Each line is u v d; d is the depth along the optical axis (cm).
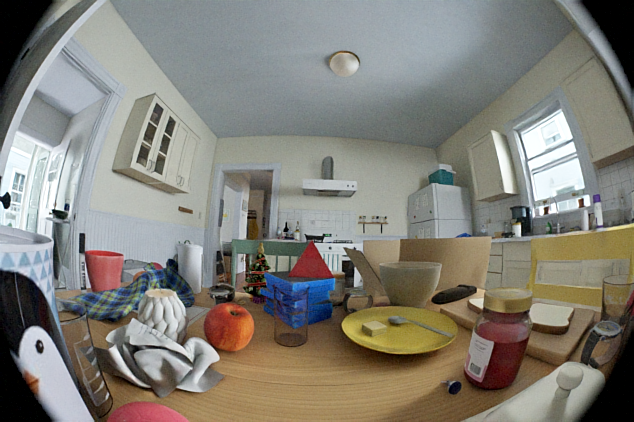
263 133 322.4
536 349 10.4
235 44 138.7
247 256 658.3
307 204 313.3
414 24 108.3
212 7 91.5
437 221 232.1
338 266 227.9
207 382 14.0
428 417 9.4
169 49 122.2
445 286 59.1
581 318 8.5
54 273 103.9
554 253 29.5
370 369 19.2
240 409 11.3
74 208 76.5
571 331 8.2
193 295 41.5
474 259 59.2
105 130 96.4
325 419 11.2
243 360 20.1
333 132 318.1
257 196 719.9
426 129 277.9
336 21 119.0
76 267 71.9
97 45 53.0
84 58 47.0
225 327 20.6
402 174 325.9
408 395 13.2
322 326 33.7
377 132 307.7
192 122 238.8
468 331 24.1
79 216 79.1
